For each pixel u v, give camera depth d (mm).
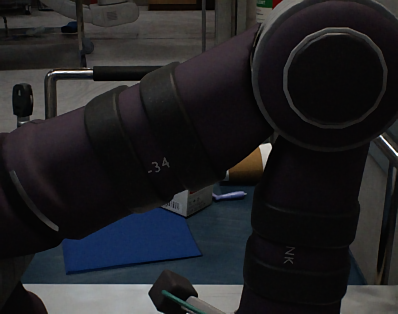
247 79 229
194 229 875
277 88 220
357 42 209
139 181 243
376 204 1224
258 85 225
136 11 6326
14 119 3909
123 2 6278
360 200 1335
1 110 4093
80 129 245
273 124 230
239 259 797
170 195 255
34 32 5230
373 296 688
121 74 1234
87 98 4363
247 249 266
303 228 246
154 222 890
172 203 914
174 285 417
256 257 260
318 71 212
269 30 219
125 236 851
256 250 261
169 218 902
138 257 796
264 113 229
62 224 252
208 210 932
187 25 7348
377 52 211
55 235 262
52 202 245
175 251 810
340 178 240
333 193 242
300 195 243
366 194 1291
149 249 815
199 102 232
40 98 4366
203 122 235
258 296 263
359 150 238
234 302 678
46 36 5225
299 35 213
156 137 237
